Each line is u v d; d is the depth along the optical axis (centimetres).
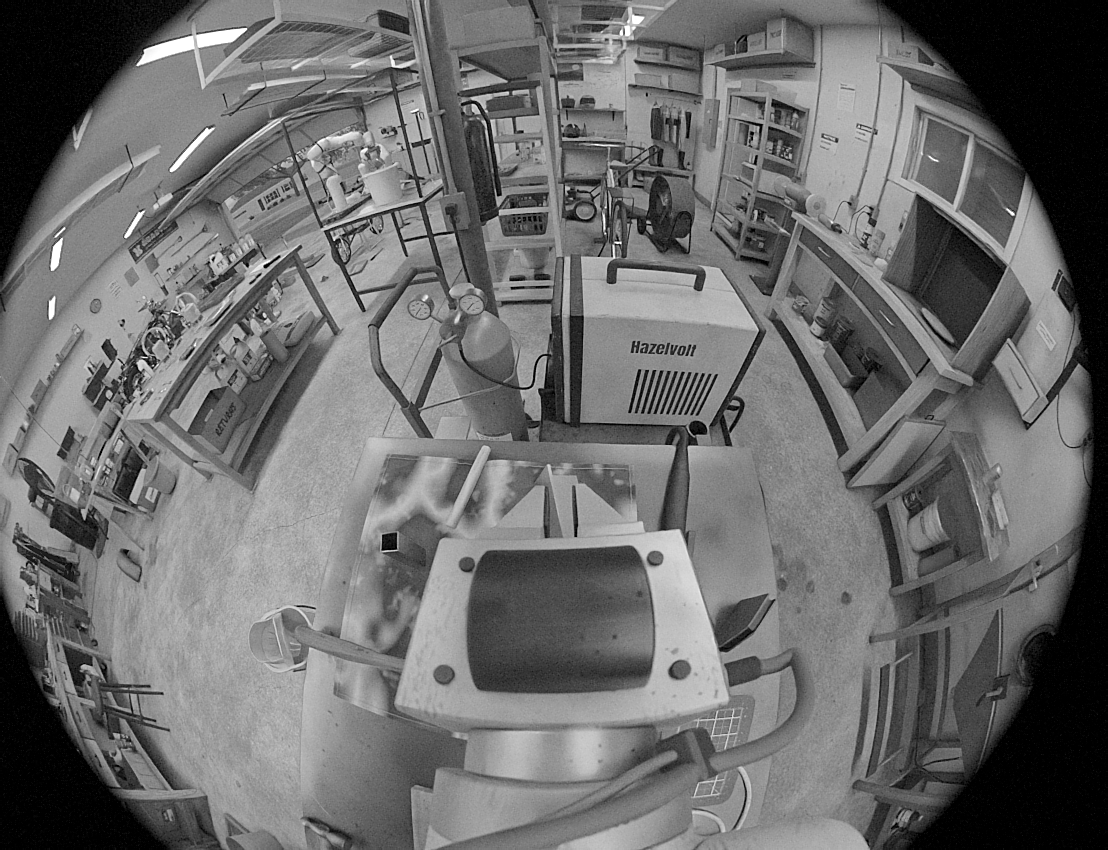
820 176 132.7
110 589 89.8
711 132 270.4
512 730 5.9
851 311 149.9
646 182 390.7
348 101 268.1
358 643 35.2
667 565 9.7
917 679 38.3
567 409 77.0
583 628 6.6
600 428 81.4
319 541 131.6
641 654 6.2
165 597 102.9
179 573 115.3
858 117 58.2
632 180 412.9
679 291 57.4
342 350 216.2
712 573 37.6
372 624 36.9
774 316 196.3
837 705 61.7
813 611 91.8
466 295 54.3
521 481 48.3
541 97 94.1
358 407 179.1
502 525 14.3
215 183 283.5
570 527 41.9
